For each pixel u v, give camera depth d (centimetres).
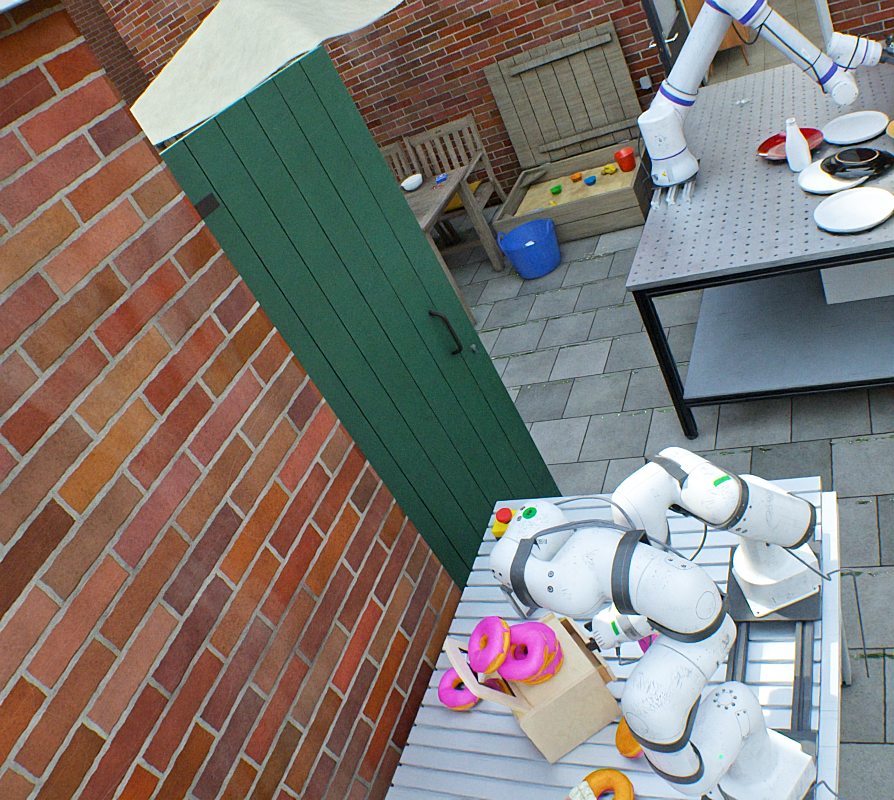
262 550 135.0
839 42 262.9
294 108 184.7
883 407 269.7
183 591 118.8
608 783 122.1
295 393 147.9
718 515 103.5
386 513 168.0
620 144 514.5
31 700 93.5
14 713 91.1
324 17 360.6
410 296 218.6
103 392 111.0
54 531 100.9
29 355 101.0
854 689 196.8
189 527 121.8
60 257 106.8
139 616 110.9
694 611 79.9
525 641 124.9
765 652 131.1
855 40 261.6
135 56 610.5
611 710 132.7
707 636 81.5
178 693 114.7
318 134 190.8
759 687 126.5
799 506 111.2
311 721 139.0
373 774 151.7
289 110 183.6
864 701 192.8
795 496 116.6
